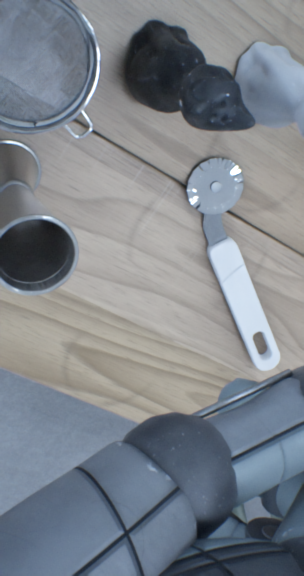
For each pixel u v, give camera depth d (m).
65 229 0.408
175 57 0.449
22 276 0.429
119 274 0.570
